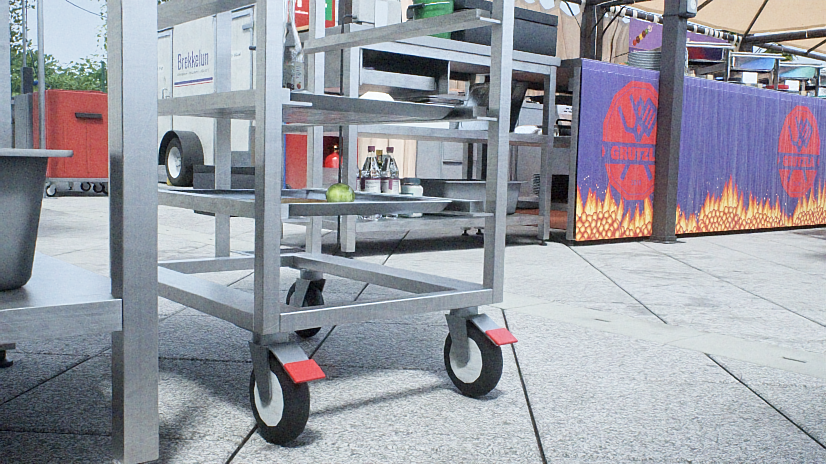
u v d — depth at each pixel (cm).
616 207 388.6
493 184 125.0
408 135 320.3
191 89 971.8
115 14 84.3
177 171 970.9
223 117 139.8
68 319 82.3
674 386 137.4
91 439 104.2
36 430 107.6
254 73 849.9
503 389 132.6
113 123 86.0
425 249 343.9
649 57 417.2
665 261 323.8
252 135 846.8
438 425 113.6
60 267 107.9
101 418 112.5
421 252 330.8
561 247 367.9
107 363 142.0
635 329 185.4
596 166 375.5
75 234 364.9
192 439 106.2
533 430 113.4
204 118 947.3
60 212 496.0
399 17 303.3
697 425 116.8
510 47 123.6
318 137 165.2
